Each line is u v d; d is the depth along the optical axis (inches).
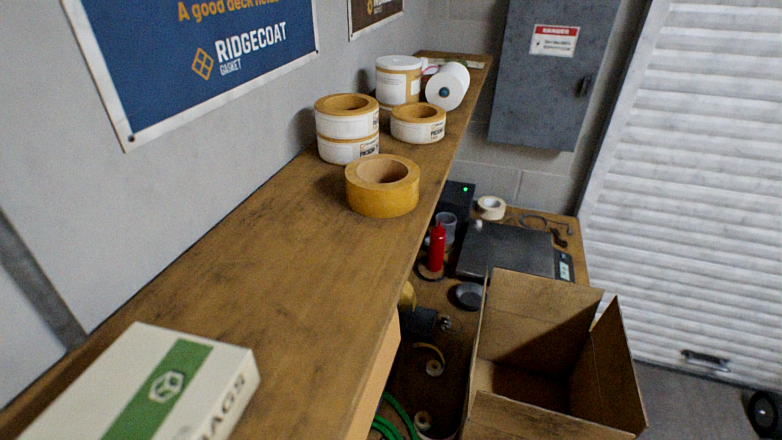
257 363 14.07
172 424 10.53
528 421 26.27
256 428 12.18
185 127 18.37
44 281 12.91
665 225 65.93
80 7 12.99
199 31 17.99
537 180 70.62
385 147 29.36
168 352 12.38
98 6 13.53
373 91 40.61
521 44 55.79
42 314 13.42
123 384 11.46
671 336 76.98
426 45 63.60
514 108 60.95
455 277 53.30
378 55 42.41
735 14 49.06
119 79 14.72
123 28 14.52
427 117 32.24
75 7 12.84
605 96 59.89
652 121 58.13
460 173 74.54
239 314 15.91
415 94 35.55
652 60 54.28
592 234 70.78
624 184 64.12
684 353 78.20
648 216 65.86
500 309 37.81
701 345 76.25
